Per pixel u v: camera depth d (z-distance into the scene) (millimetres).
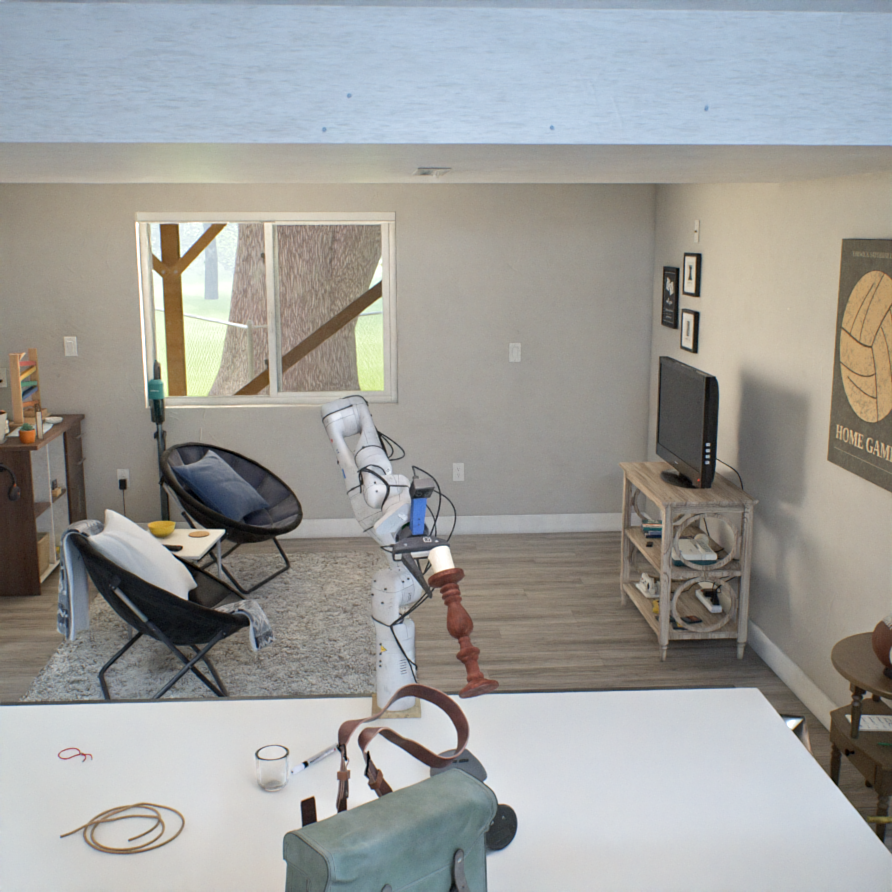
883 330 3707
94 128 2369
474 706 2655
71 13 2321
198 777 2314
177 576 4455
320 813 2171
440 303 6705
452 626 2057
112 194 6440
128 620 4308
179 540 5297
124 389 6666
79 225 6460
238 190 6488
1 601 5756
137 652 5004
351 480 2597
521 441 6912
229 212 6509
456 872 1772
